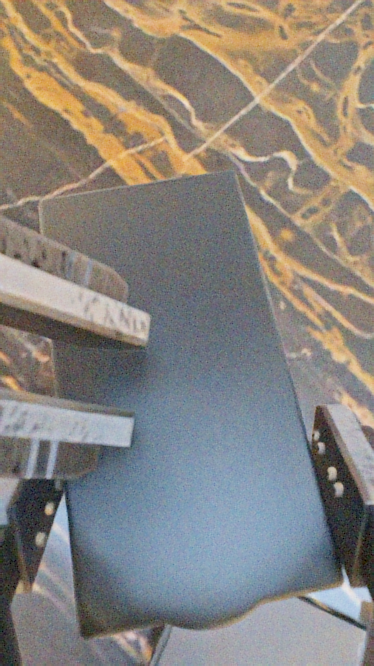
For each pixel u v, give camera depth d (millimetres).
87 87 280
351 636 219
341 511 104
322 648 217
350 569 98
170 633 206
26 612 218
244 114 283
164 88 284
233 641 215
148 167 271
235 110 283
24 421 76
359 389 251
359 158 282
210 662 213
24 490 95
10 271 74
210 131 279
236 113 283
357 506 94
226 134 279
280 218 270
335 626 219
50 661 214
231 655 214
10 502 91
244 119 282
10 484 95
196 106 282
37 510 103
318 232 270
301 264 265
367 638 60
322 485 119
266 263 263
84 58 285
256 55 293
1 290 73
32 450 82
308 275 263
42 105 276
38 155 269
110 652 217
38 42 285
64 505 229
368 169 281
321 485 120
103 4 294
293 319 257
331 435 111
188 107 282
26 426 76
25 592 98
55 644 216
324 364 253
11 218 259
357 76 295
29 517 98
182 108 281
